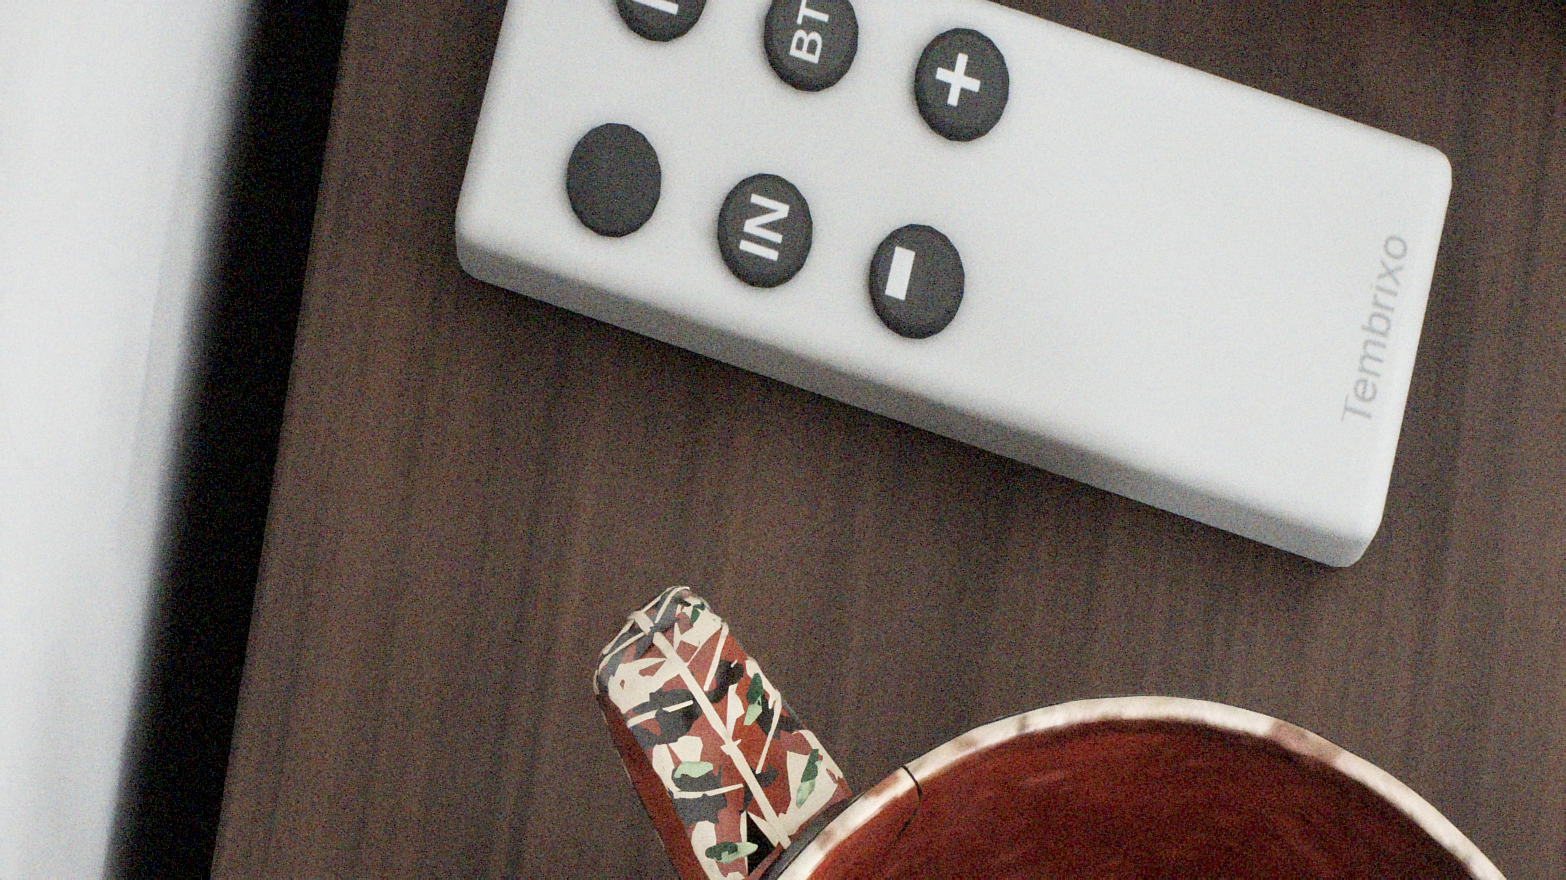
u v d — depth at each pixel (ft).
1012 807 1.471
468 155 1.719
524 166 1.665
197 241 1.738
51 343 1.416
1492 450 1.701
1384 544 1.695
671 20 1.669
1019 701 1.684
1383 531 1.696
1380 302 1.658
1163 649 1.688
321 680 1.684
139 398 1.636
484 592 1.690
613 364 1.705
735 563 1.693
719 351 1.685
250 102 1.845
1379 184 1.666
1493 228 1.716
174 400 1.736
